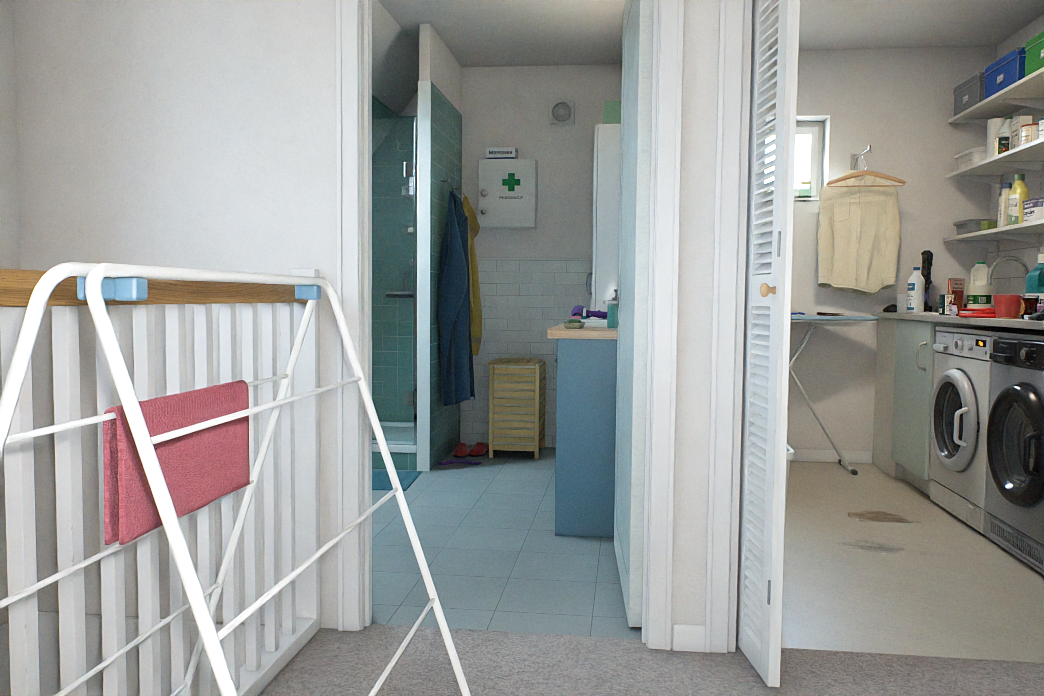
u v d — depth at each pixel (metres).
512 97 5.228
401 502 1.300
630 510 2.393
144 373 1.546
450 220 4.659
